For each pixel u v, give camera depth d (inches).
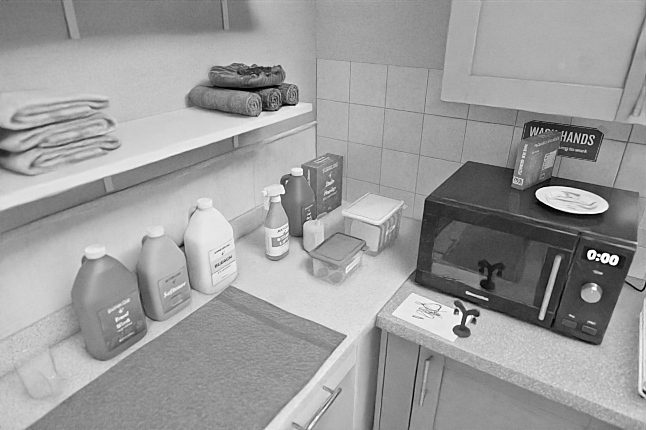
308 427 38.91
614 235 39.65
